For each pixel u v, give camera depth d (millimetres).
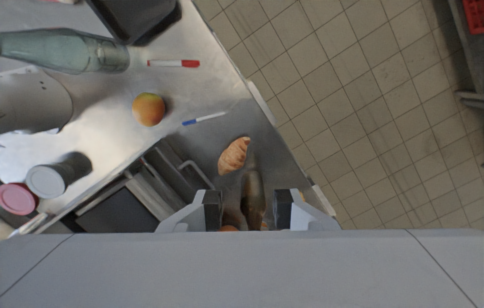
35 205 630
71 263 71
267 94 1438
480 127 1523
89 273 67
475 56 1182
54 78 576
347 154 1583
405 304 57
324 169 1622
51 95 548
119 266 69
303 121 1500
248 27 1307
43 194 616
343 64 1380
